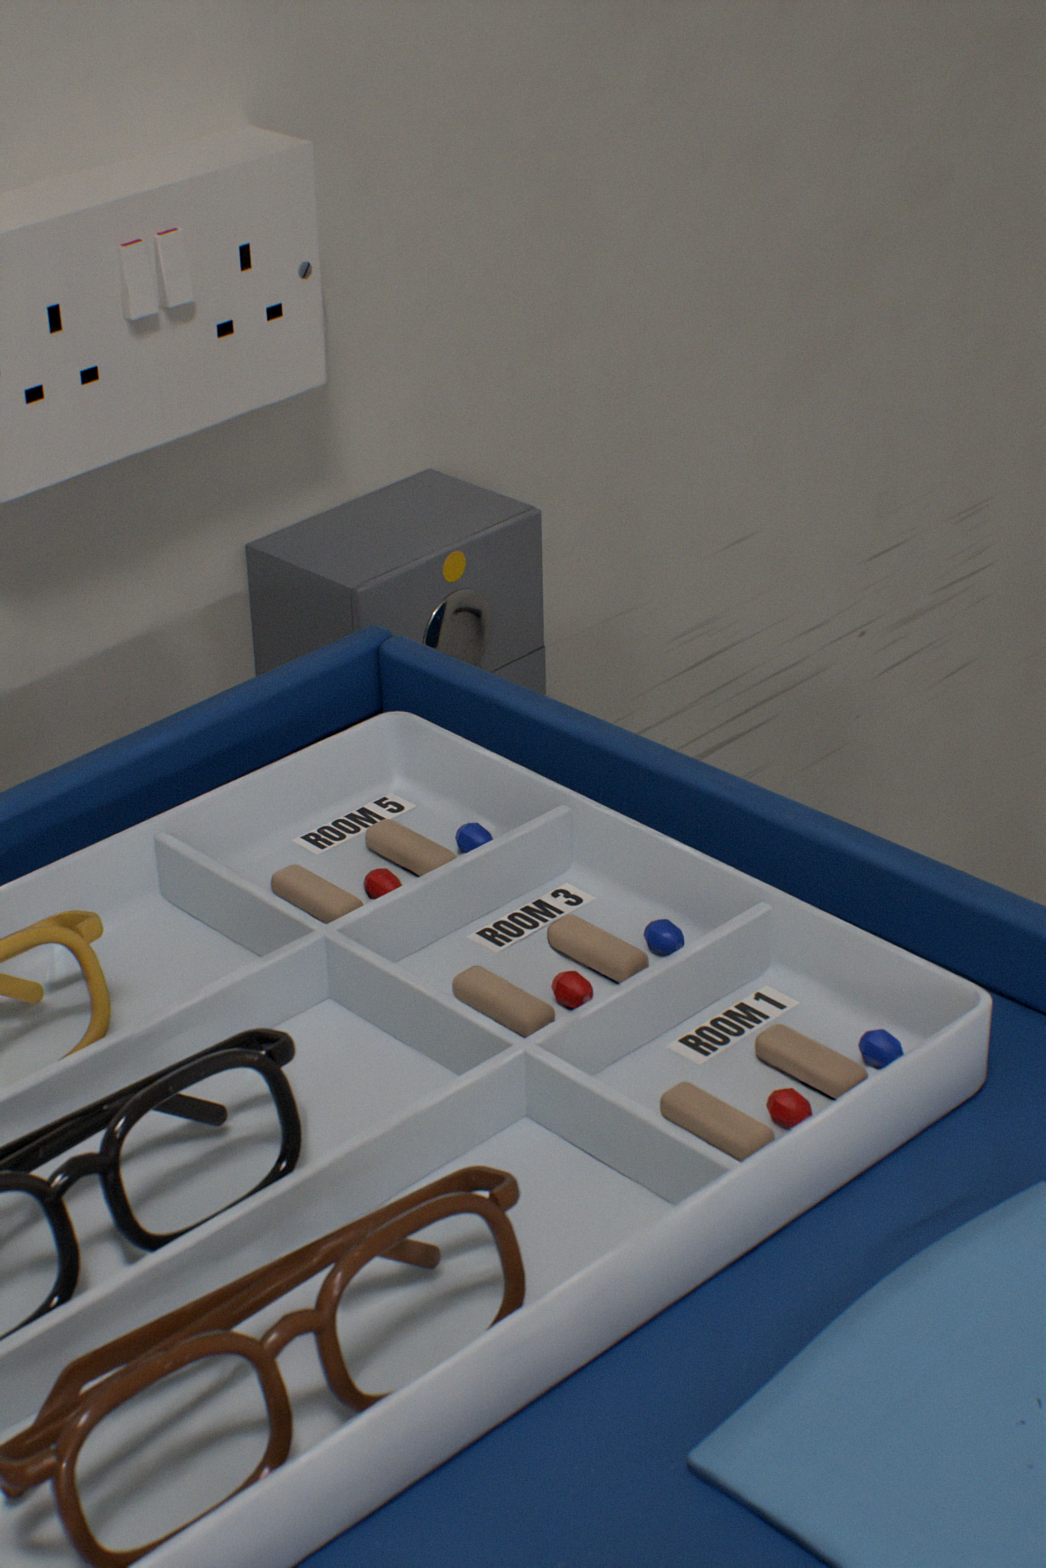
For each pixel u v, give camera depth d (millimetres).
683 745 1229
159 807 806
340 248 966
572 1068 651
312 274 914
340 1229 588
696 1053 691
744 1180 610
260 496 978
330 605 957
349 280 975
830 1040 695
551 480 1097
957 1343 589
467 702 828
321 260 961
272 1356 548
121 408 871
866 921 740
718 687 1234
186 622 972
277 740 834
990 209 1267
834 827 742
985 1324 594
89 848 741
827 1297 611
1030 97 1260
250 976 692
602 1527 550
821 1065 671
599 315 1084
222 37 894
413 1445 554
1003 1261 613
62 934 680
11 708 925
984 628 1395
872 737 1349
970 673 1400
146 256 854
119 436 875
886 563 1304
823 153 1157
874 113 1174
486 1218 584
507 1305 589
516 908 755
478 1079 649
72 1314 576
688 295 1122
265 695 824
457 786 800
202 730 808
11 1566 540
